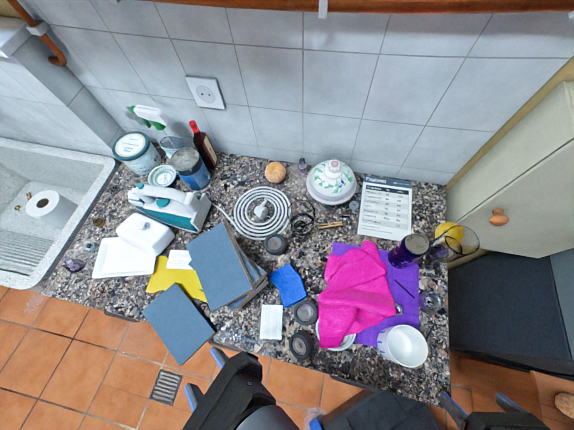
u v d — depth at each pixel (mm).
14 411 1384
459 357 1297
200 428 278
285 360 591
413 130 601
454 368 1296
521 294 855
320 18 413
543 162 454
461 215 674
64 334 1525
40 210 875
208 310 653
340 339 570
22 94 709
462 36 420
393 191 754
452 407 437
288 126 686
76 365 1448
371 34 445
